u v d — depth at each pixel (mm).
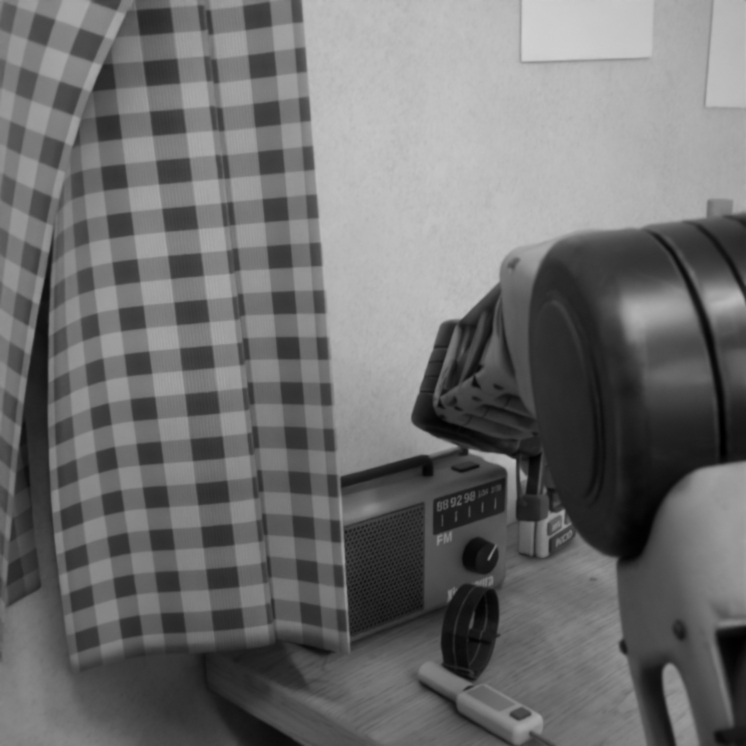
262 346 750
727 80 1289
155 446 746
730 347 341
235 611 771
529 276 478
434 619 939
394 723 785
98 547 752
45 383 764
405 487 914
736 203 1354
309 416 740
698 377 339
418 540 907
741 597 329
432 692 825
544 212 1104
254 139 727
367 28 907
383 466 908
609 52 1128
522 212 1081
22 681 791
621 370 340
